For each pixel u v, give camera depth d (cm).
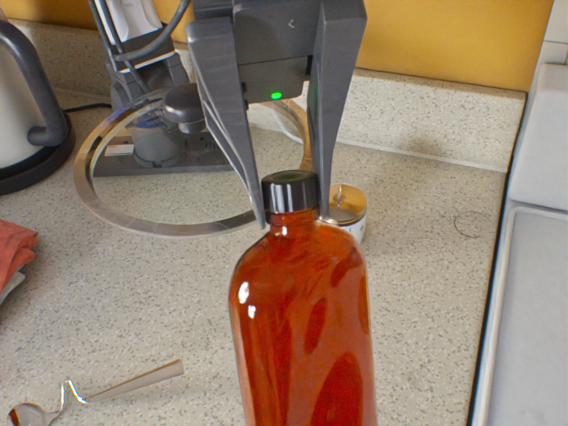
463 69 66.4
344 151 75.3
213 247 64.7
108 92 86.1
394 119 71.7
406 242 63.7
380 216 66.7
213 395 52.0
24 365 55.2
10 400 52.7
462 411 49.8
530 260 61.3
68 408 51.9
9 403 52.5
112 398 52.3
